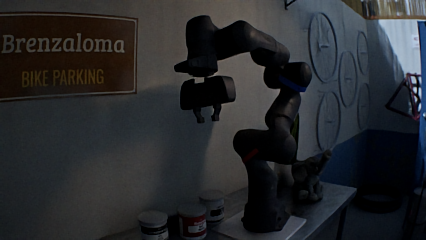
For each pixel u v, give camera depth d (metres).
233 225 1.104
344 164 2.806
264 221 1.032
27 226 0.763
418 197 1.741
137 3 1.033
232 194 1.470
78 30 0.873
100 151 0.982
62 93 0.857
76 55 0.881
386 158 3.241
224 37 0.836
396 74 3.049
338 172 2.690
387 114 3.199
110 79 0.987
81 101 0.916
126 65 1.028
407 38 2.858
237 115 1.499
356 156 3.124
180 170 1.258
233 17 1.425
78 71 0.893
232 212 1.250
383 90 3.210
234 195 1.455
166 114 1.184
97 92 0.954
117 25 0.981
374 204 2.760
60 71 0.844
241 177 1.564
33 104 0.785
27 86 0.761
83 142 0.931
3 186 0.704
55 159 0.854
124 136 1.051
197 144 1.318
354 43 2.848
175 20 1.173
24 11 0.712
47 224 0.824
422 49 2.006
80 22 0.873
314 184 1.338
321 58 2.195
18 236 0.731
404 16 2.861
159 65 1.139
